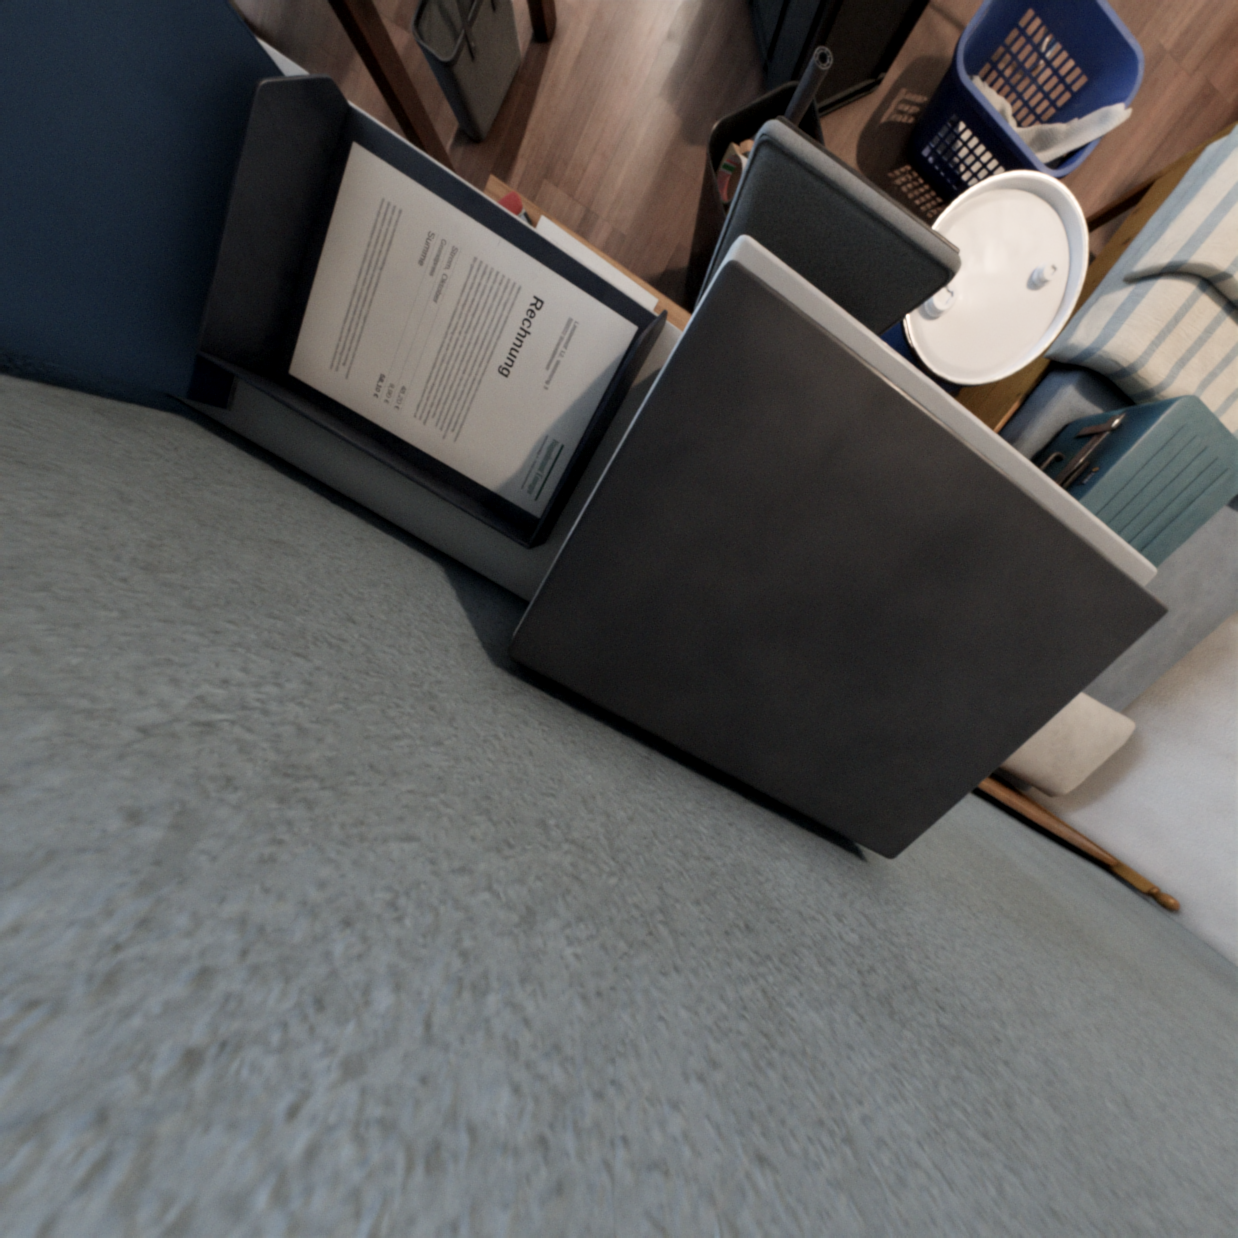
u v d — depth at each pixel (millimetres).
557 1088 86
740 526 201
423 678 191
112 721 101
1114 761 1216
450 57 926
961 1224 104
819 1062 125
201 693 121
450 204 276
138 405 277
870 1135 113
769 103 771
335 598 207
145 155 211
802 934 176
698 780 253
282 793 109
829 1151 104
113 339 239
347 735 138
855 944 190
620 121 1140
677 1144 89
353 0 664
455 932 103
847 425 184
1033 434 983
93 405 240
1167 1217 143
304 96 236
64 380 247
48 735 91
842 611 213
